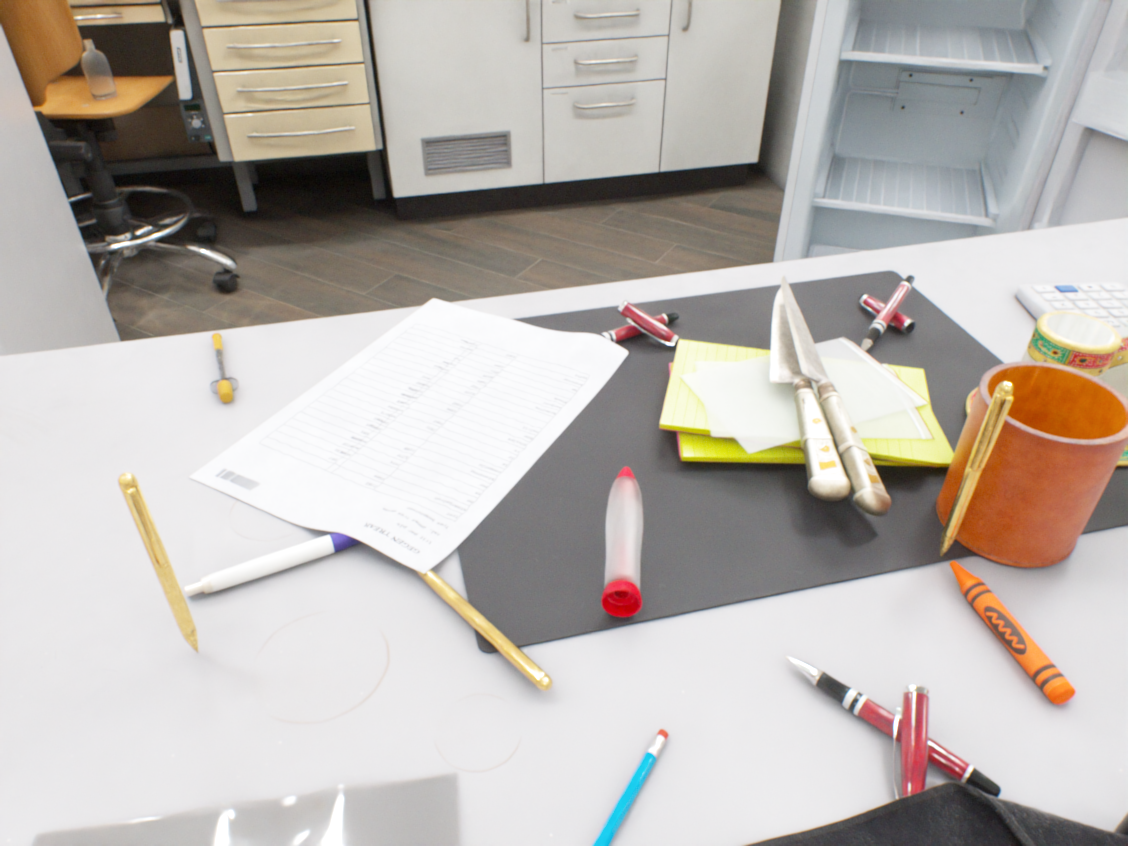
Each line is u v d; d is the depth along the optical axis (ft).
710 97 9.176
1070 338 2.124
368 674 1.612
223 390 2.265
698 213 9.493
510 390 2.317
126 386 2.342
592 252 8.749
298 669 1.621
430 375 2.371
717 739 1.508
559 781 1.446
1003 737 1.515
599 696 1.575
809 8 8.908
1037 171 6.137
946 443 2.092
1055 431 1.886
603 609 1.726
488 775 1.454
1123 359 2.066
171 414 2.244
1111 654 1.655
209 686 1.592
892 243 7.717
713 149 9.541
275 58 7.708
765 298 2.714
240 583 1.789
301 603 1.746
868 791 1.435
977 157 7.584
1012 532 1.774
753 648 1.660
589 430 2.183
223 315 7.749
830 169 7.519
